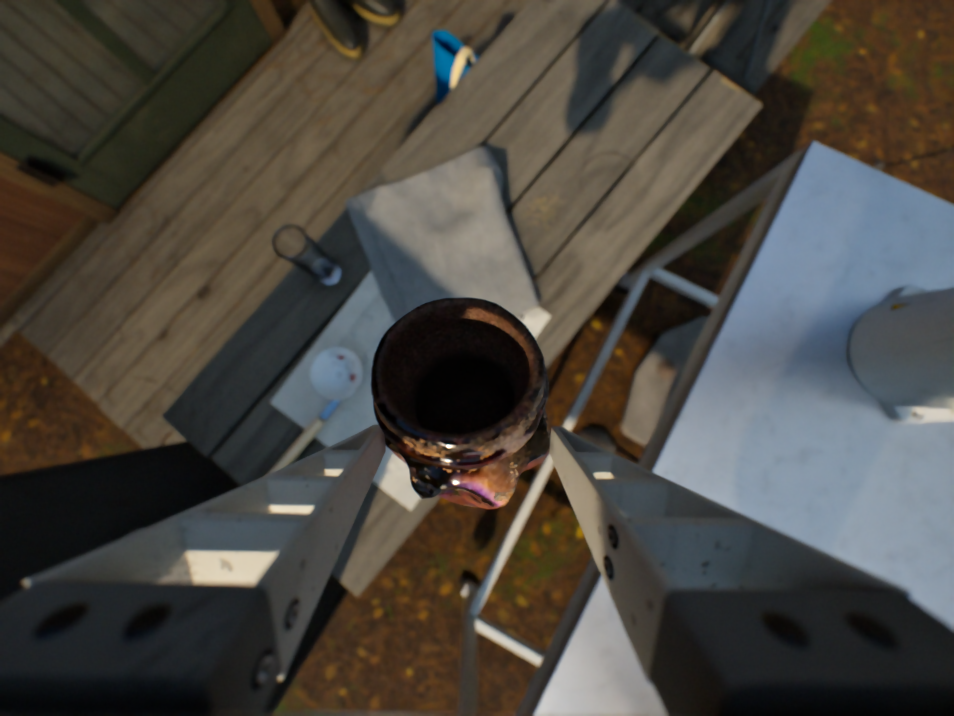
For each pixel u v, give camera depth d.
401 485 0.449
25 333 1.164
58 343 1.159
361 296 0.472
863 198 0.446
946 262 0.437
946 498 0.413
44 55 1.252
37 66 1.249
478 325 0.110
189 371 1.142
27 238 1.069
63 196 1.046
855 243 0.442
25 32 1.262
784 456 0.421
